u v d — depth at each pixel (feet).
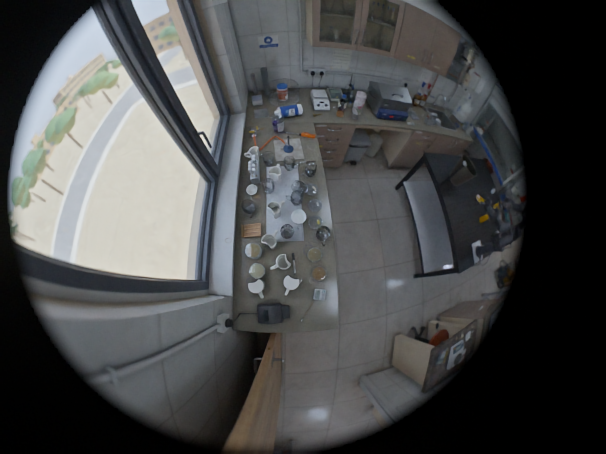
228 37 3.254
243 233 3.698
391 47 2.980
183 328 1.435
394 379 2.685
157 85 1.696
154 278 1.747
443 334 2.572
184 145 2.690
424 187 5.806
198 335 1.606
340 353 4.366
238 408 2.022
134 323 0.842
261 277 3.331
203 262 3.094
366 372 3.723
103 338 0.520
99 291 0.878
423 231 5.079
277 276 3.306
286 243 3.572
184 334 1.417
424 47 2.487
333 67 4.893
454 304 3.890
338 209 6.759
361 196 6.859
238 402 2.145
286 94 5.303
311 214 3.771
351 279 5.558
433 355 1.865
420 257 4.828
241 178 4.364
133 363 0.630
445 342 1.934
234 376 2.405
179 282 2.133
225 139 4.368
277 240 3.611
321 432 2.335
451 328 2.589
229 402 1.784
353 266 5.749
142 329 0.896
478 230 2.981
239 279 3.354
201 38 2.497
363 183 7.096
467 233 3.088
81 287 0.702
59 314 0.312
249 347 3.912
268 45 4.310
